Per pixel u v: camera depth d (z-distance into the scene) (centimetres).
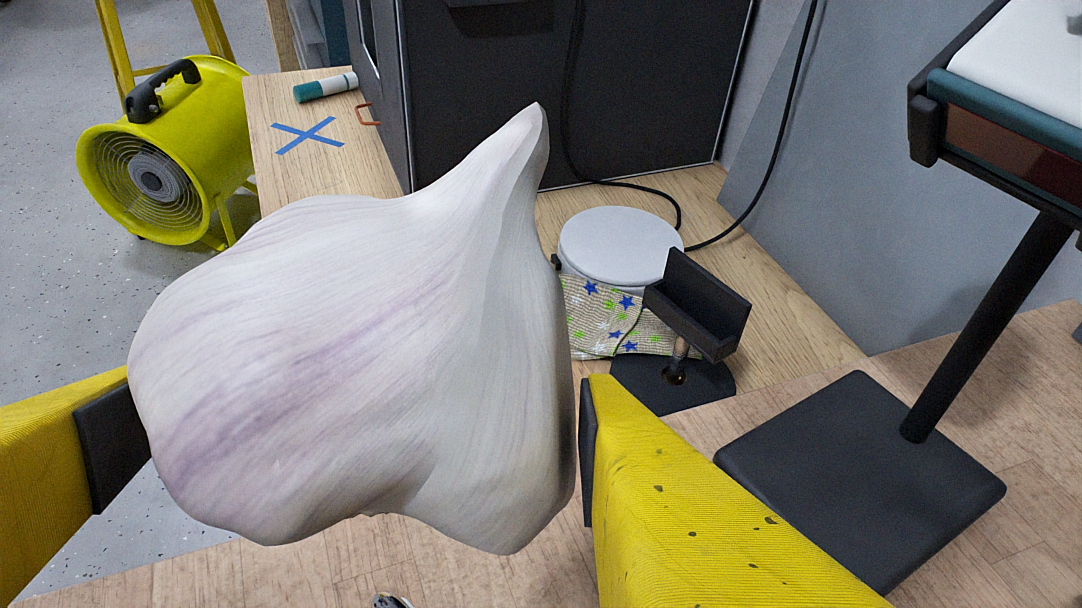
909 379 47.6
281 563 35.6
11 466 7.9
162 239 186.1
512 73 76.6
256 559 35.7
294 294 8.7
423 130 77.2
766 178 77.3
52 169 220.8
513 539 9.8
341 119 100.4
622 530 6.6
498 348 8.8
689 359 66.7
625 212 80.4
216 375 8.1
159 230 187.5
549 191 89.4
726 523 6.5
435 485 8.9
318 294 8.6
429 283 8.8
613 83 82.2
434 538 37.1
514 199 9.6
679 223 84.9
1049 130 21.3
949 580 36.9
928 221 63.2
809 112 75.0
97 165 178.9
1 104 249.5
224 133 182.1
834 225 72.9
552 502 9.8
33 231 197.4
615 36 78.2
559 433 9.5
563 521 38.3
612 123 85.9
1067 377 48.6
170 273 187.3
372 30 108.8
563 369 10.3
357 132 97.9
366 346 8.4
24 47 285.0
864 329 70.4
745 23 83.4
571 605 34.9
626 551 6.2
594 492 9.0
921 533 36.9
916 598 36.1
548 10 73.3
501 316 9.0
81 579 125.1
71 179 217.3
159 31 303.6
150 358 8.8
